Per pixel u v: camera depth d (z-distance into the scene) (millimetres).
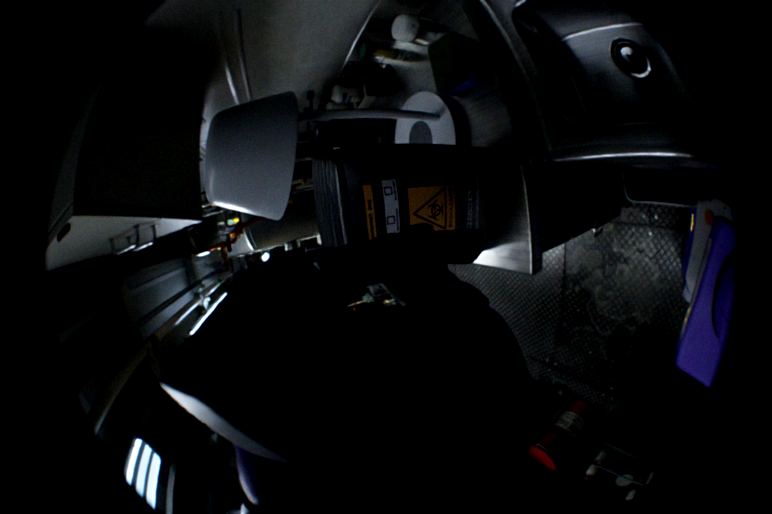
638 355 512
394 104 431
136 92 98
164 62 122
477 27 181
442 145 239
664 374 316
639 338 524
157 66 115
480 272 1602
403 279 72
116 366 328
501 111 220
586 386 807
